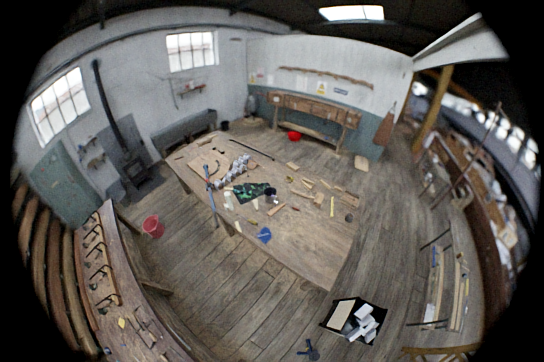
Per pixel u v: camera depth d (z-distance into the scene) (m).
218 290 1.419
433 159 2.367
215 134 2.393
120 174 2.333
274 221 1.272
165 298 1.201
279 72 3.536
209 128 3.968
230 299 1.358
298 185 1.594
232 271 1.615
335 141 3.462
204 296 1.337
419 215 2.200
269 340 1.030
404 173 3.181
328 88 3.093
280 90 3.891
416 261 1.549
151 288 0.949
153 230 1.646
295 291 1.469
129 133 2.212
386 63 1.936
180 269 1.528
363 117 2.995
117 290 0.586
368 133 3.134
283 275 1.615
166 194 2.417
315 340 1.014
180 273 1.490
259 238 1.147
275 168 1.782
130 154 2.089
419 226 2.016
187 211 2.200
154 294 1.072
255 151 2.029
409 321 0.907
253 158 1.911
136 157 2.130
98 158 1.653
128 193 2.335
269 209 1.341
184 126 2.958
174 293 1.281
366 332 0.640
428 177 2.684
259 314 1.257
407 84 1.908
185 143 3.310
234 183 1.580
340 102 3.133
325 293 1.434
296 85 3.524
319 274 0.945
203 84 3.141
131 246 1.421
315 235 1.182
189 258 1.661
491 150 3.062
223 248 1.827
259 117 4.987
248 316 1.230
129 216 1.959
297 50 2.859
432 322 0.540
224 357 0.817
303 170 1.776
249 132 4.183
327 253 1.064
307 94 3.514
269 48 3.181
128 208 2.074
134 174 2.366
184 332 0.852
